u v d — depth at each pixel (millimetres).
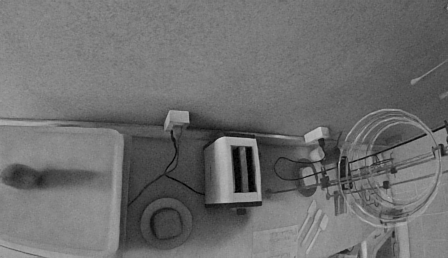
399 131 464
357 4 147
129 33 347
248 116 613
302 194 702
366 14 150
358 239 576
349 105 416
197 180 771
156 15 300
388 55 188
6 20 306
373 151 766
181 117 619
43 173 488
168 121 644
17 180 380
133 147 827
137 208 738
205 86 486
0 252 414
